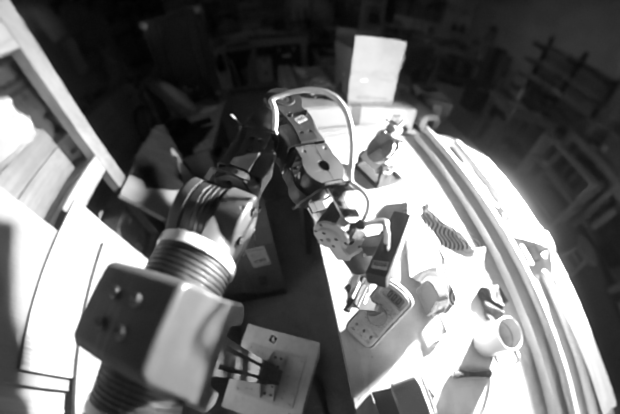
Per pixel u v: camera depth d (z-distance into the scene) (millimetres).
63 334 348
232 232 233
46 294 315
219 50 2258
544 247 555
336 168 296
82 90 1501
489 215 626
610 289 1525
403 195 701
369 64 632
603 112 1933
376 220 294
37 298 291
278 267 1268
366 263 354
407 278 574
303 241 1619
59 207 405
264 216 949
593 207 1563
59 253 356
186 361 187
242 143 258
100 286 163
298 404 817
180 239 202
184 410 715
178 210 218
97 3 1091
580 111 2216
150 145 791
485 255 613
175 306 160
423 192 713
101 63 1517
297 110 278
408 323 525
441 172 764
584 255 1202
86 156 492
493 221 615
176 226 224
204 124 1241
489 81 4113
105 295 159
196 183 227
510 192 658
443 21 3824
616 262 1415
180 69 1114
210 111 1345
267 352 886
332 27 3099
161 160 845
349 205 294
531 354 487
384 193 701
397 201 687
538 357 463
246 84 3002
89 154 492
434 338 510
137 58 2407
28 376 247
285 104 272
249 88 3010
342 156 784
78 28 1034
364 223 307
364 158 683
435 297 476
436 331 517
